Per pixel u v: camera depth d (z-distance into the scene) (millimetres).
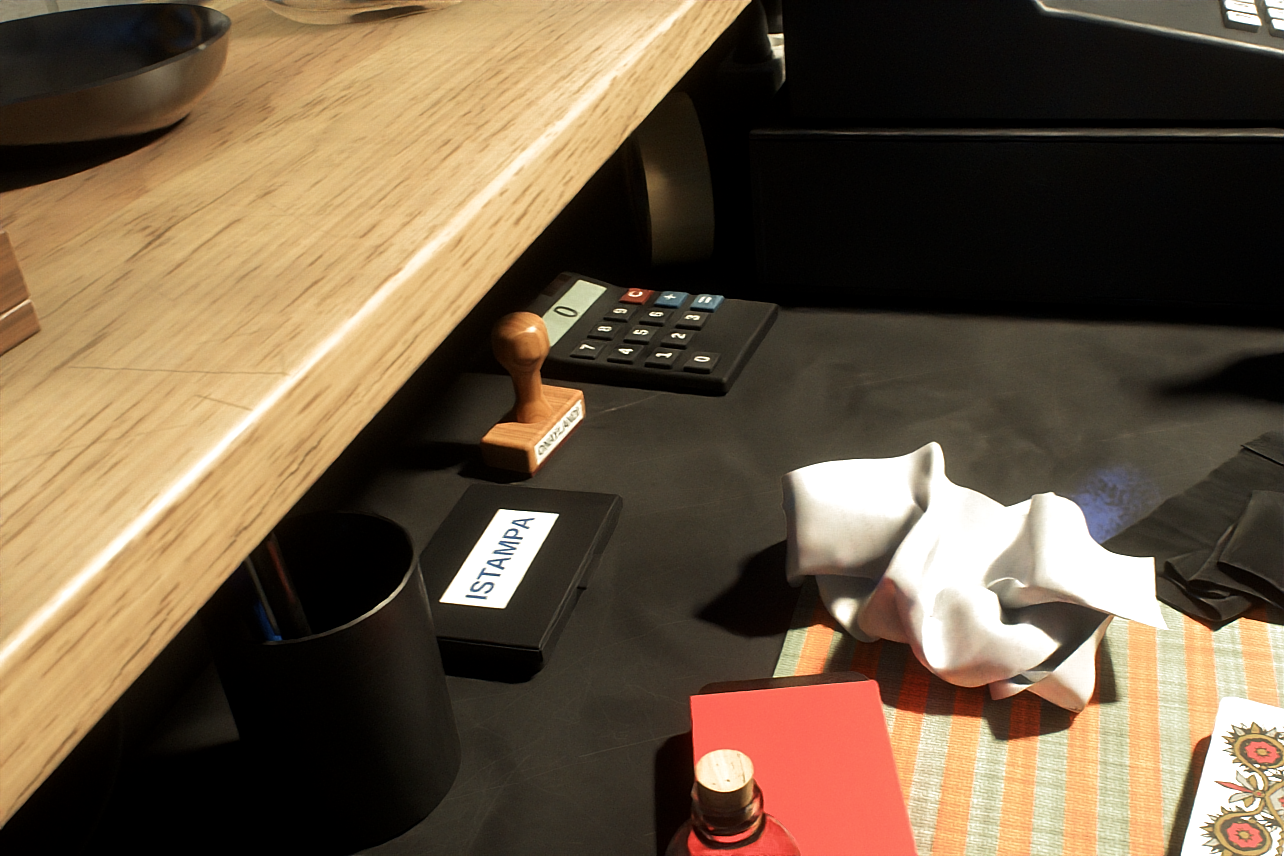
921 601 502
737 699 487
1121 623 531
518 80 427
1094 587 489
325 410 272
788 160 773
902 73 740
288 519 483
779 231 798
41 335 288
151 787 507
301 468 264
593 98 409
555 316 793
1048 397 692
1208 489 605
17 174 391
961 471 640
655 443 690
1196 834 418
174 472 232
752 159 780
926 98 744
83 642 208
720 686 495
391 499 667
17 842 469
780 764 457
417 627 454
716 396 726
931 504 524
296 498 264
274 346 272
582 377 760
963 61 727
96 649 211
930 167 751
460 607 560
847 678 492
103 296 304
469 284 333
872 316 792
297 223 333
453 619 553
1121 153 716
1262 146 693
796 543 537
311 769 449
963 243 768
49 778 482
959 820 453
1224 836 416
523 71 436
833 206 780
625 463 675
